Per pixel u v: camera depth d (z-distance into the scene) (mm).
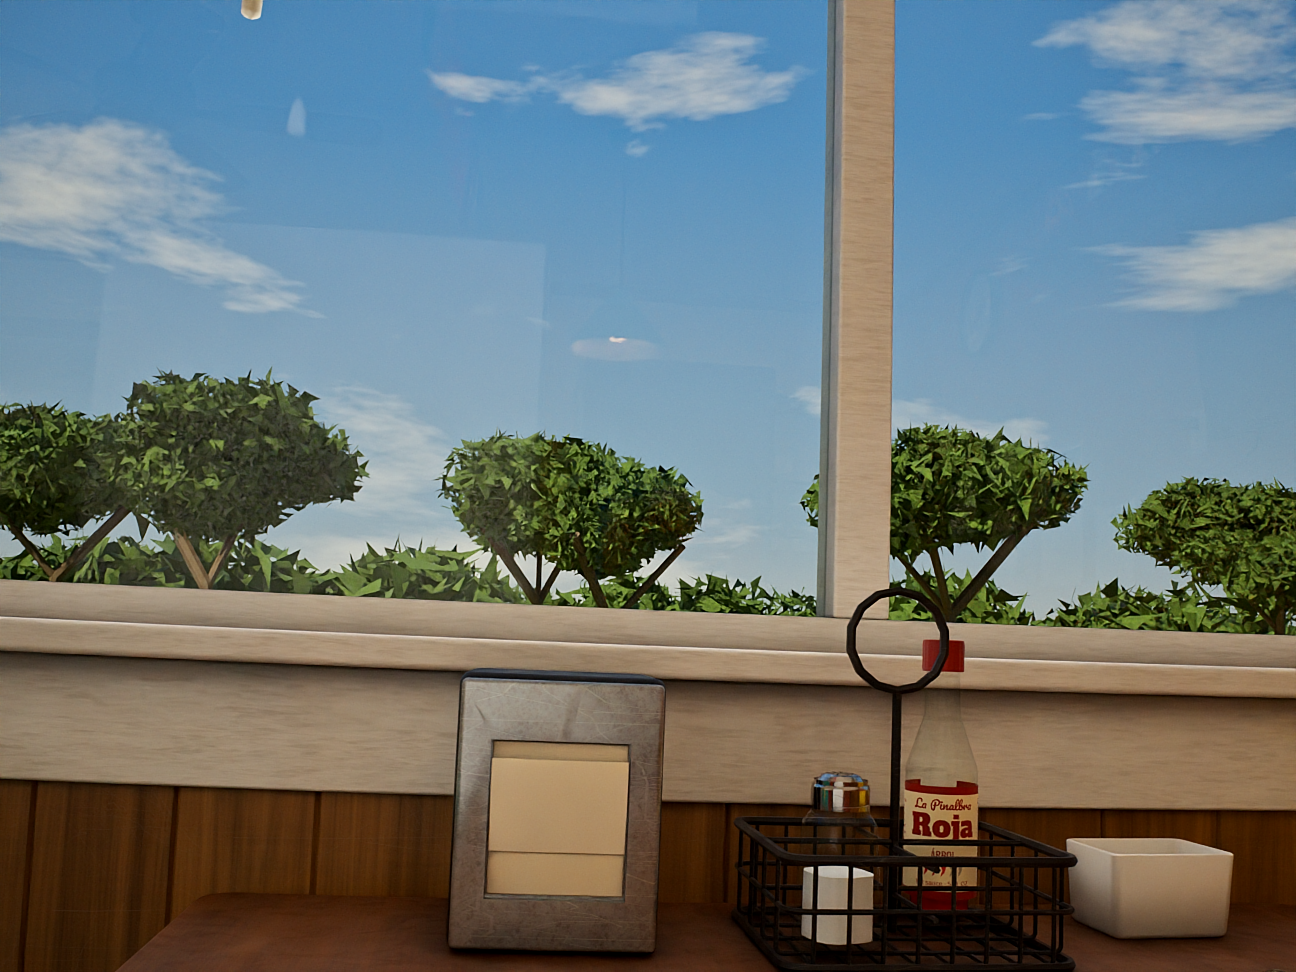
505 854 654
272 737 822
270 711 824
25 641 780
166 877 811
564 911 649
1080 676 866
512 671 713
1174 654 972
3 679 804
